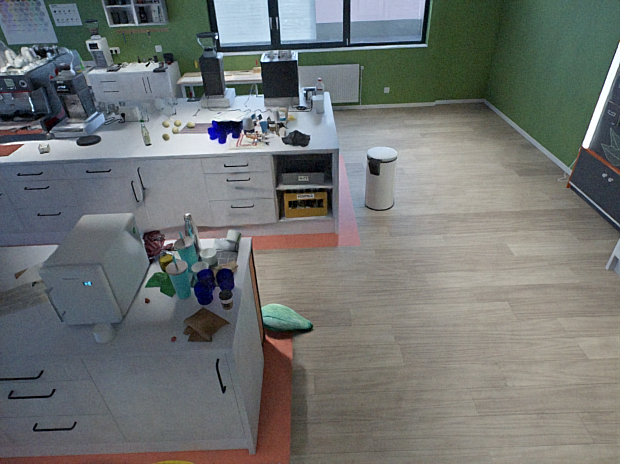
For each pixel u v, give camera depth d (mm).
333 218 3920
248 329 2212
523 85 5781
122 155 3534
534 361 2716
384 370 2702
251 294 2364
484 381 2607
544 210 4212
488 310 3105
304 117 4154
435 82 6830
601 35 4218
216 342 1801
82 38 6363
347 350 2847
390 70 6709
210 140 3740
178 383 1915
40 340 1849
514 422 2378
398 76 6765
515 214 4171
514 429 2345
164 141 3763
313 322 3072
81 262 1741
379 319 3072
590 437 2291
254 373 2357
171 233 4001
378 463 2219
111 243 1846
